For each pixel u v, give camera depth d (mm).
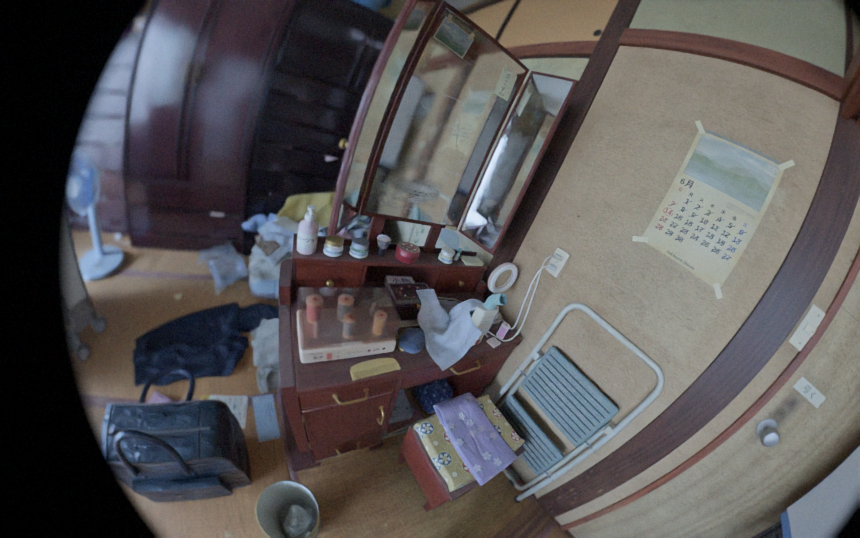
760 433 347
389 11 1306
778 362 358
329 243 574
